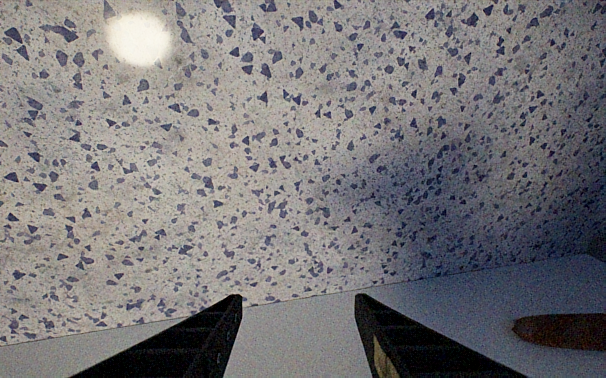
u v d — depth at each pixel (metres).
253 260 0.412
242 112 0.326
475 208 0.466
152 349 0.077
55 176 0.310
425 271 0.501
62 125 0.292
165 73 0.293
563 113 0.426
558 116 0.427
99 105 0.292
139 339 0.388
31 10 0.252
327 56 0.321
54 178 0.311
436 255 0.491
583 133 0.451
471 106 0.387
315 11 0.300
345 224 0.421
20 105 0.278
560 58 0.387
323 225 0.414
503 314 0.430
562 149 0.455
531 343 0.382
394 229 0.446
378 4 0.311
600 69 0.409
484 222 0.484
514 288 0.483
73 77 0.278
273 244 0.408
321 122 0.351
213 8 0.280
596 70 0.408
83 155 0.308
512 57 0.371
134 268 0.375
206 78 0.304
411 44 0.336
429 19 0.329
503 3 0.340
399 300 0.457
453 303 0.451
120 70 0.284
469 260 0.515
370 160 0.387
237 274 0.415
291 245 0.416
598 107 0.436
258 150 0.348
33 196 0.313
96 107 0.292
